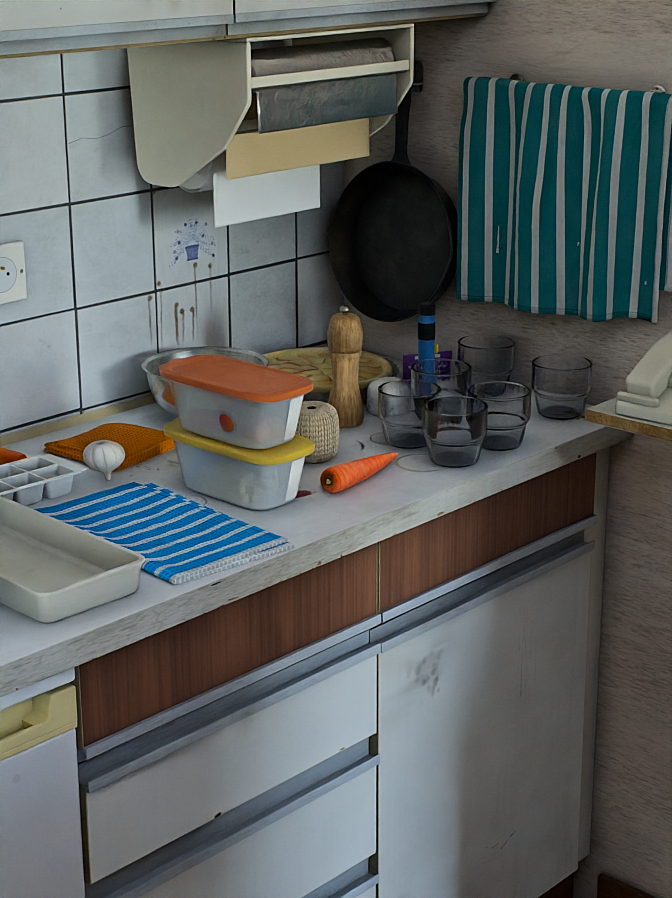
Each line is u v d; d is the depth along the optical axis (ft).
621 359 8.385
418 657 7.605
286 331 9.293
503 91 8.274
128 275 8.362
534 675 8.362
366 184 9.143
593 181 8.037
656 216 7.858
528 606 8.188
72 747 6.119
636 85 7.960
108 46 6.729
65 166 7.931
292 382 7.066
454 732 7.947
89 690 6.138
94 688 6.155
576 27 8.112
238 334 9.021
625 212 7.964
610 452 8.566
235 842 6.902
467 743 8.049
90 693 6.145
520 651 8.221
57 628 6.005
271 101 7.486
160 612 6.224
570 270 8.245
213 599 6.421
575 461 8.222
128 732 6.306
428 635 7.625
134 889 6.515
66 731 6.078
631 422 7.486
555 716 8.594
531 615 8.225
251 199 8.097
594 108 7.957
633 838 9.067
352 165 9.309
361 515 7.074
